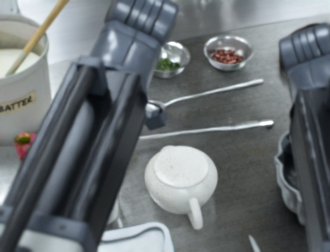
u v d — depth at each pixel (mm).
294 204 1046
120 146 536
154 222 1010
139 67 582
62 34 1502
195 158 1093
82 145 513
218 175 1170
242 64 1360
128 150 565
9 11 1509
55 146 470
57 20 1544
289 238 1065
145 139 1206
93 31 1508
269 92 1336
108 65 562
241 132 1251
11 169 1191
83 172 497
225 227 1084
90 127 524
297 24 1513
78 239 451
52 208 478
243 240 1064
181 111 1299
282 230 1078
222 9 1565
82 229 456
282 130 1253
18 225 431
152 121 744
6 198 486
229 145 1226
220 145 1226
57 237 454
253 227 1083
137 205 1123
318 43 712
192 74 1384
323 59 688
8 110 1159
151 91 1346
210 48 1401
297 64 721
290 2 1582
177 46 1391
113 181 534
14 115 1175
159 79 1374
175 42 1470
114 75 559
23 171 501
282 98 1322
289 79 704
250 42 1465
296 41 725
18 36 1259
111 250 983
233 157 1203
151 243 991
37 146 515
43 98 1210
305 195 601
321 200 540
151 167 1090
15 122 1189
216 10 1562
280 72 1383
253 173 1172
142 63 587
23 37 1256
